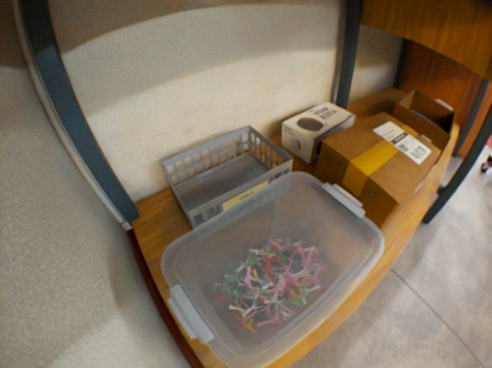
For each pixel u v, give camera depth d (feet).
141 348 0.747
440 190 1.779
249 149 2.133
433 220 2.116
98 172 1.267
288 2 1.491
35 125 0.757
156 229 1.635
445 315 1.238
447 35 1.027
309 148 1.947
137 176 1.763
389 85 3.743
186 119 1.736
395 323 1.388
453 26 0.908
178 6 1.100
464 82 2.228
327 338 1.443
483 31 0.636
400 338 1.258
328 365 1.251
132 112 1.413
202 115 1.805
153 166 1.810
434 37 1.168
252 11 1.406
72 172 1.167
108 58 1.066
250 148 2.275
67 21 0.724
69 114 0.932
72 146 1.231
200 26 1.290
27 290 0.318
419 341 1.158
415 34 1.333
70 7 0.674
